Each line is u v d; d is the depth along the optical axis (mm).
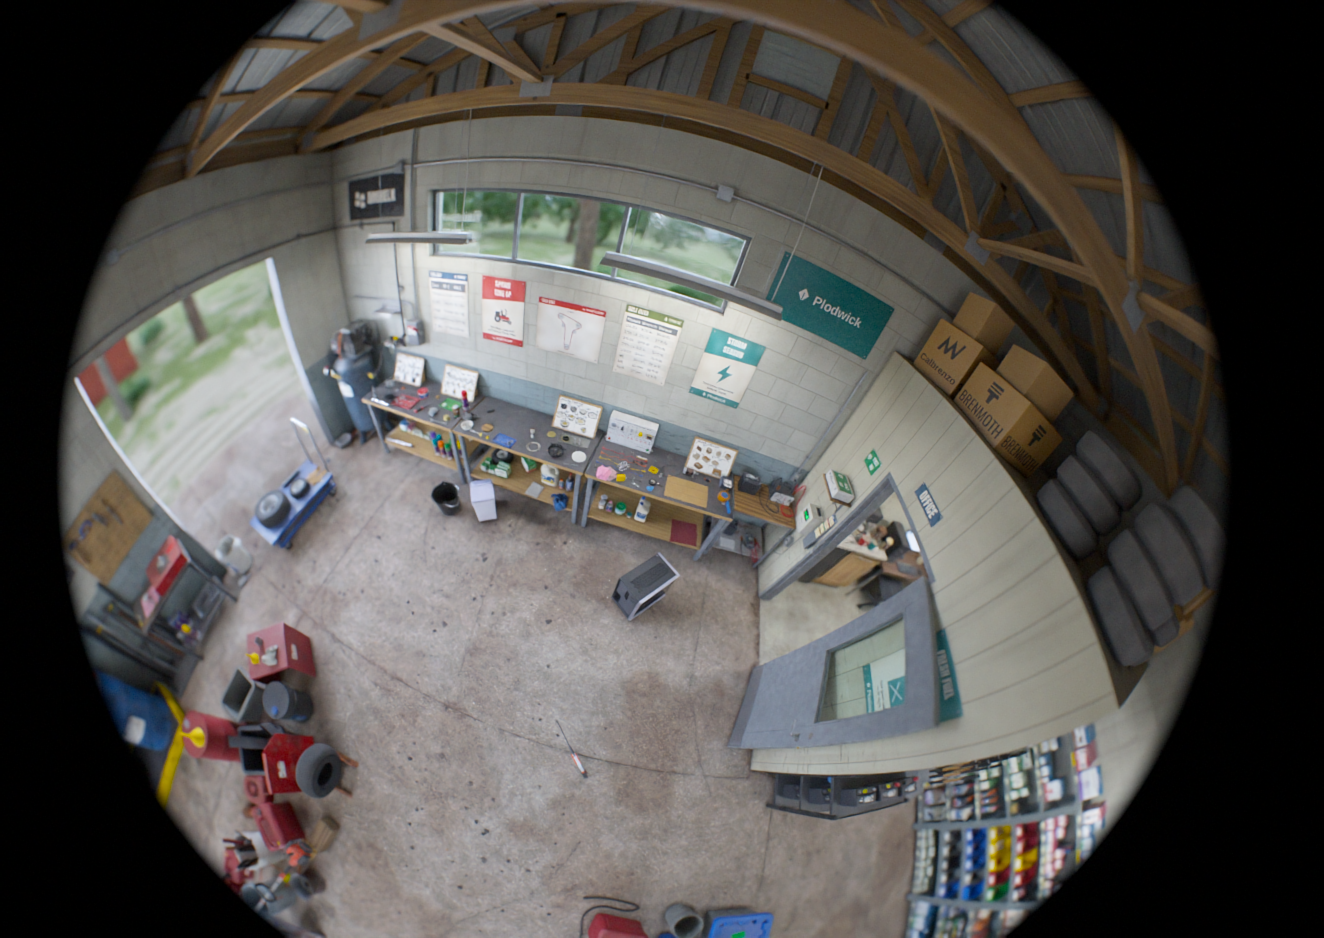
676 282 1781
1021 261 1207
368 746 1374
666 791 1784
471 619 2431
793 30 256
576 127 1418
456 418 2882
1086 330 1037
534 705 2086
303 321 2090
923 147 1044
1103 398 1080
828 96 1030
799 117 1227
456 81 1165
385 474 3157
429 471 3380
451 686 1982
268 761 666
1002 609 794
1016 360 1068
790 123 1281
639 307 2336
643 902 1044
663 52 1025
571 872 1167
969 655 868
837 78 901
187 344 3250
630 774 1848
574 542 3273
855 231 1570
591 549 3266
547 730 1969
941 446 1446
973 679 788
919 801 1543
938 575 1239
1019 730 454
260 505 1888
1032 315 1133
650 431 2996
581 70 1182
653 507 3567
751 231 1781
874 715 1066
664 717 2243
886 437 2006
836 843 1408
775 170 1444
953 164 805
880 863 1148
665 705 2321
